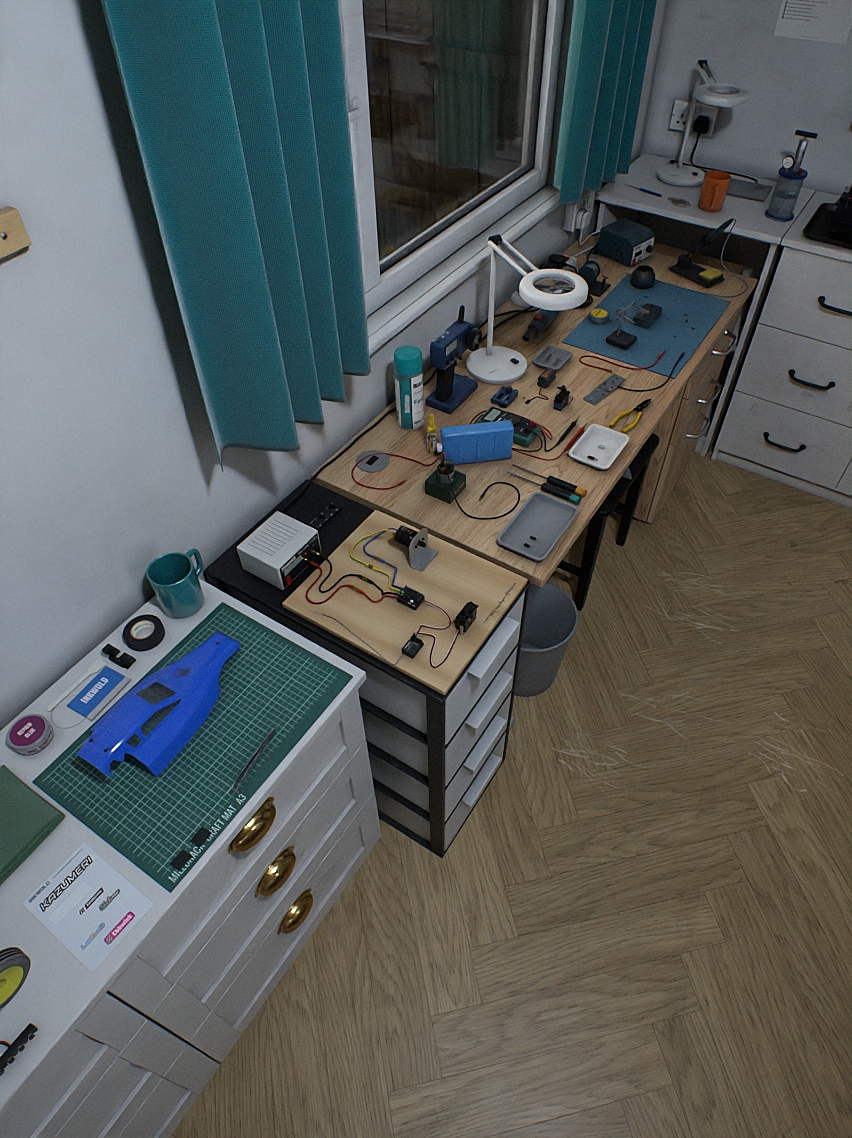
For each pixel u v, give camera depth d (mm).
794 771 1947
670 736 2020
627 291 2157
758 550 2478
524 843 1827
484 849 1818
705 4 2216
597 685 2130
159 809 1080
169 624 1309
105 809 1080
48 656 1217
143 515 1272
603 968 1638
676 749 1994
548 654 1919
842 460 2481
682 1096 1478
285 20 919
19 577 1104
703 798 1900
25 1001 914
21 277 921
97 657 1262
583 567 2166
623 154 2039
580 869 1784
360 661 1356
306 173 1060
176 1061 1260
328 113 1066
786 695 2102
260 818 1112
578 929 1693
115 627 1326
